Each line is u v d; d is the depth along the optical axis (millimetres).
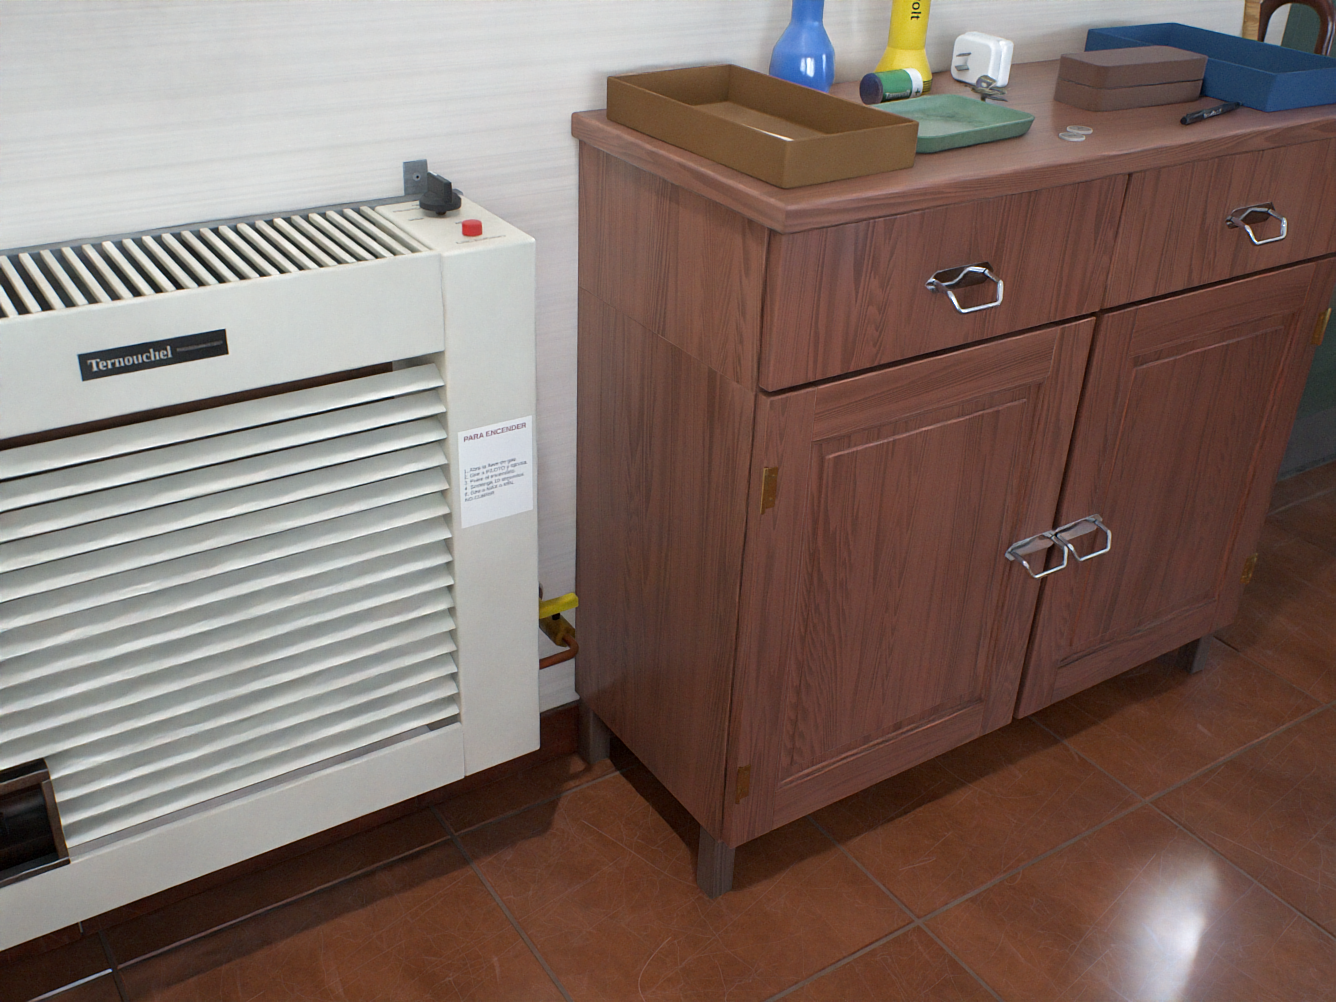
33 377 978
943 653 1493
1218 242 1435
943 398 1296
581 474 1502
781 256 1104
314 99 1169
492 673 1354
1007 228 1241
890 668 1449
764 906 1484
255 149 1160
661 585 1408
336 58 1164
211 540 1128
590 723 1648
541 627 1507
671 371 1287
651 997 1370
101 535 1075
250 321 1051
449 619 1311
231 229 1158
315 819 1309
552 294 1394
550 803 1616
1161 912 1499
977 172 1171
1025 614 1544
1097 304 1366
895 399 1259
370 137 1212
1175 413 1541
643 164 1222
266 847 1290
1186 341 1490
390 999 1355
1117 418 1487
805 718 1403
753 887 1508
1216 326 1504
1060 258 1302
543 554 1542
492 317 1171
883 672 1445
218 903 1457
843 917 1474
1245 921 1492
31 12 1022
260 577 1173
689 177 1165
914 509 1352
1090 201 1289
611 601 1516
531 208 1336
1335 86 1464
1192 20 1760
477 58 1236
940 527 1389
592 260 1364
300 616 1214
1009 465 1408
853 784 1501
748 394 1187
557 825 1583
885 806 1634
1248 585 2113
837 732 1446
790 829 1592
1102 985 1406
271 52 1132
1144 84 1409
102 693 1143
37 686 1107
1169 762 1727
